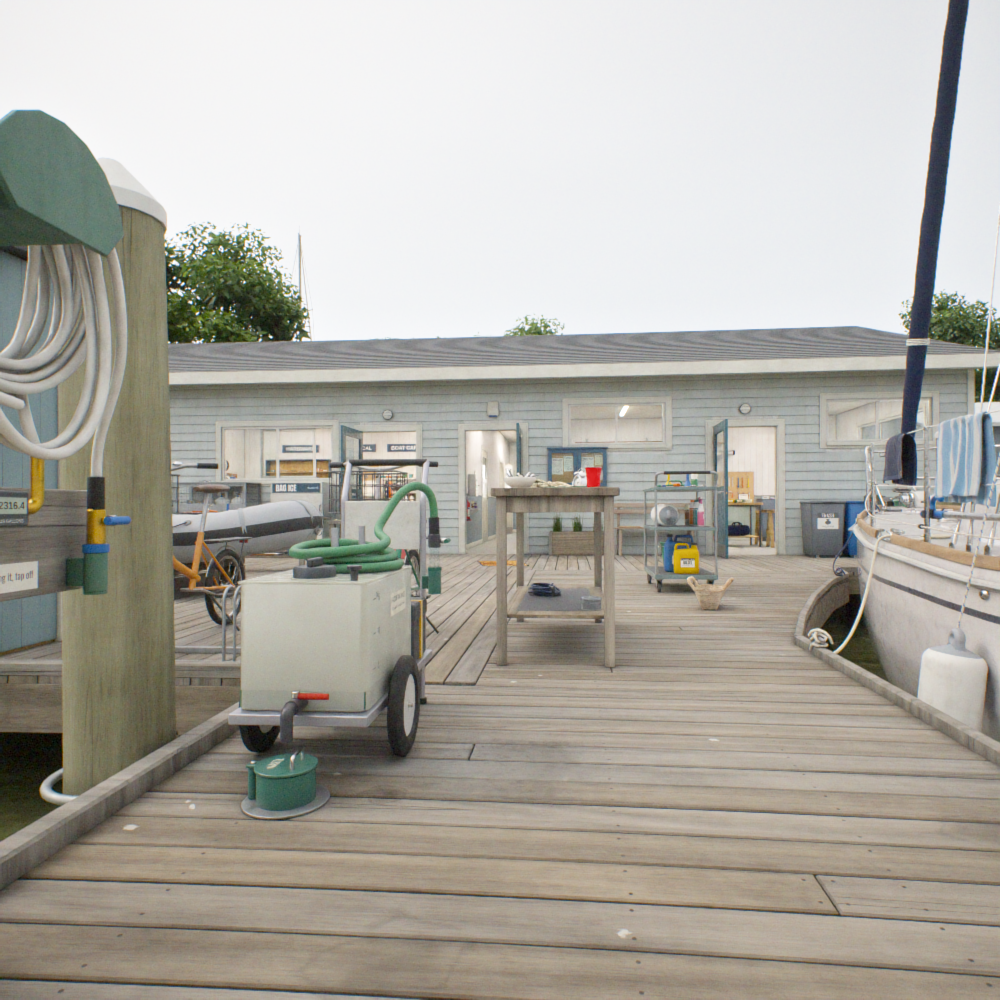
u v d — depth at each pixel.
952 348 11.486
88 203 1.193
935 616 3.157
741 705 2.698
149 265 2.112
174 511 11.614
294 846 1.588
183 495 12.226
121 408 2.039
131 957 1.208
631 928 1.278
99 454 1.389
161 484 2.137
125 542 2.039
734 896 1.381
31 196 1.069
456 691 2.907
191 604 5.646
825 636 3.566
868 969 1.171
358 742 2.284
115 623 2.026
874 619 4.333
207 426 12.196
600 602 3.566
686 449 11.437
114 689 2.024
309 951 1.216
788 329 16.114
